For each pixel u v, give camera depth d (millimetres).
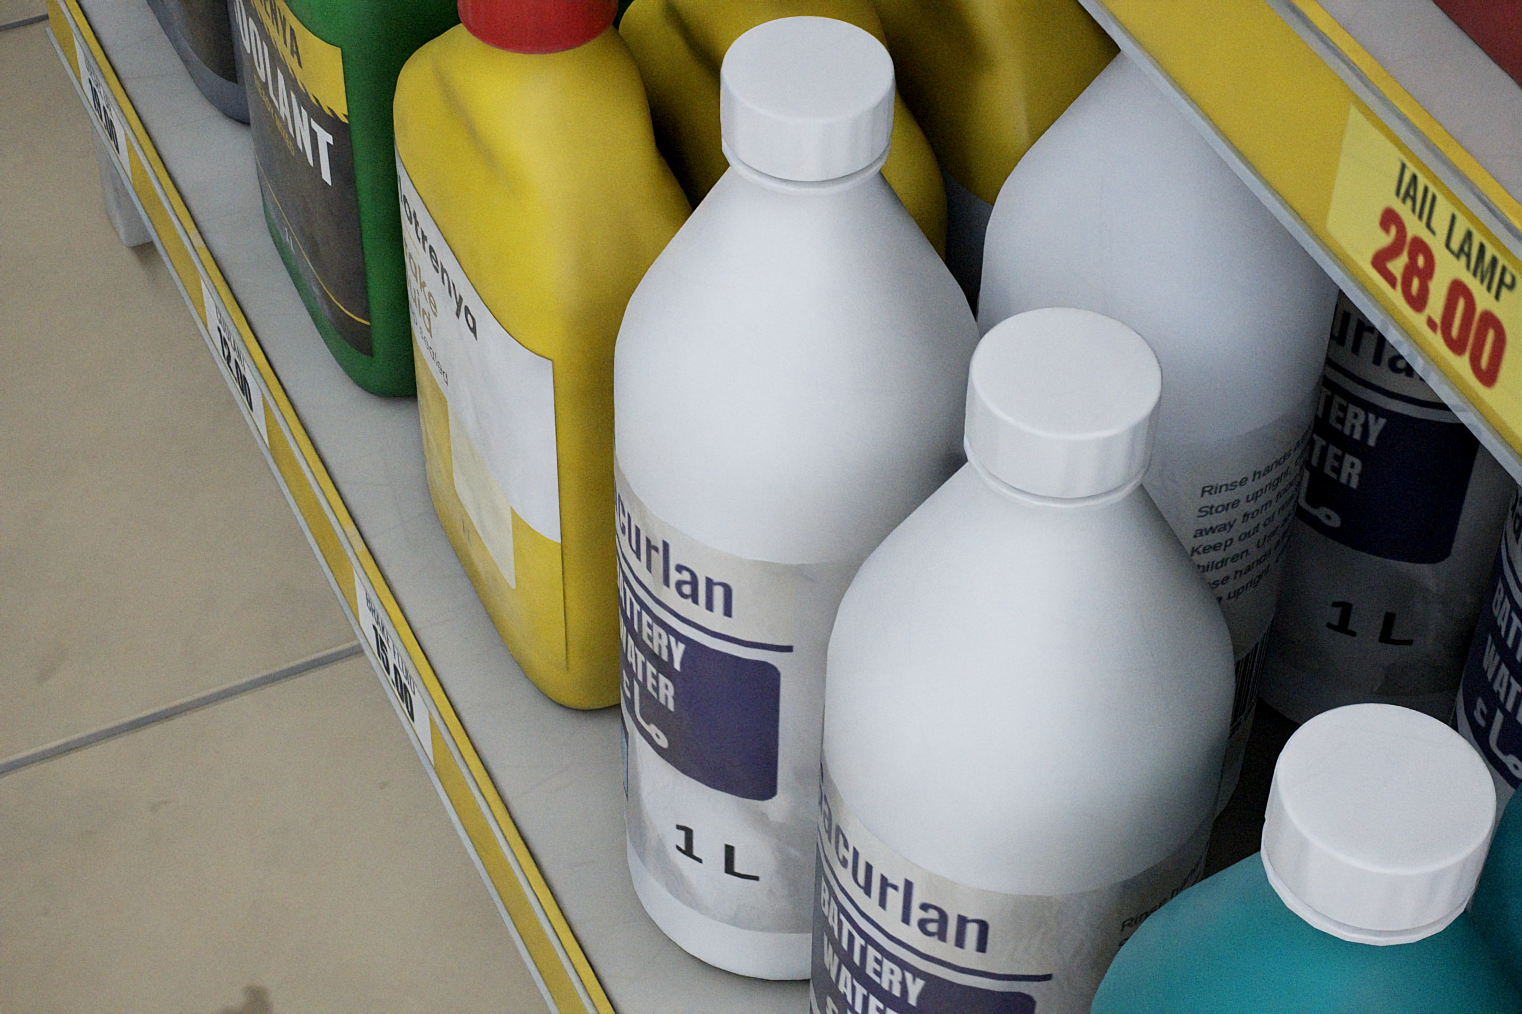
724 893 756
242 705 1031
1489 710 731
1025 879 599
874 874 620
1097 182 669
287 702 1032
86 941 961
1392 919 486
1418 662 811
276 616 1060
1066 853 593
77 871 981
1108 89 669
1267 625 770
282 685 1038
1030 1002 629
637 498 678
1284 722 850
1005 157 780
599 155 738
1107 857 598
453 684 855
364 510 902
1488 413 477
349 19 827
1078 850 593
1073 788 582
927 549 585
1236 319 672
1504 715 724
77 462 1112
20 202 1214
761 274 634
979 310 719
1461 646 810
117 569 1074
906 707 588
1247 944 511
